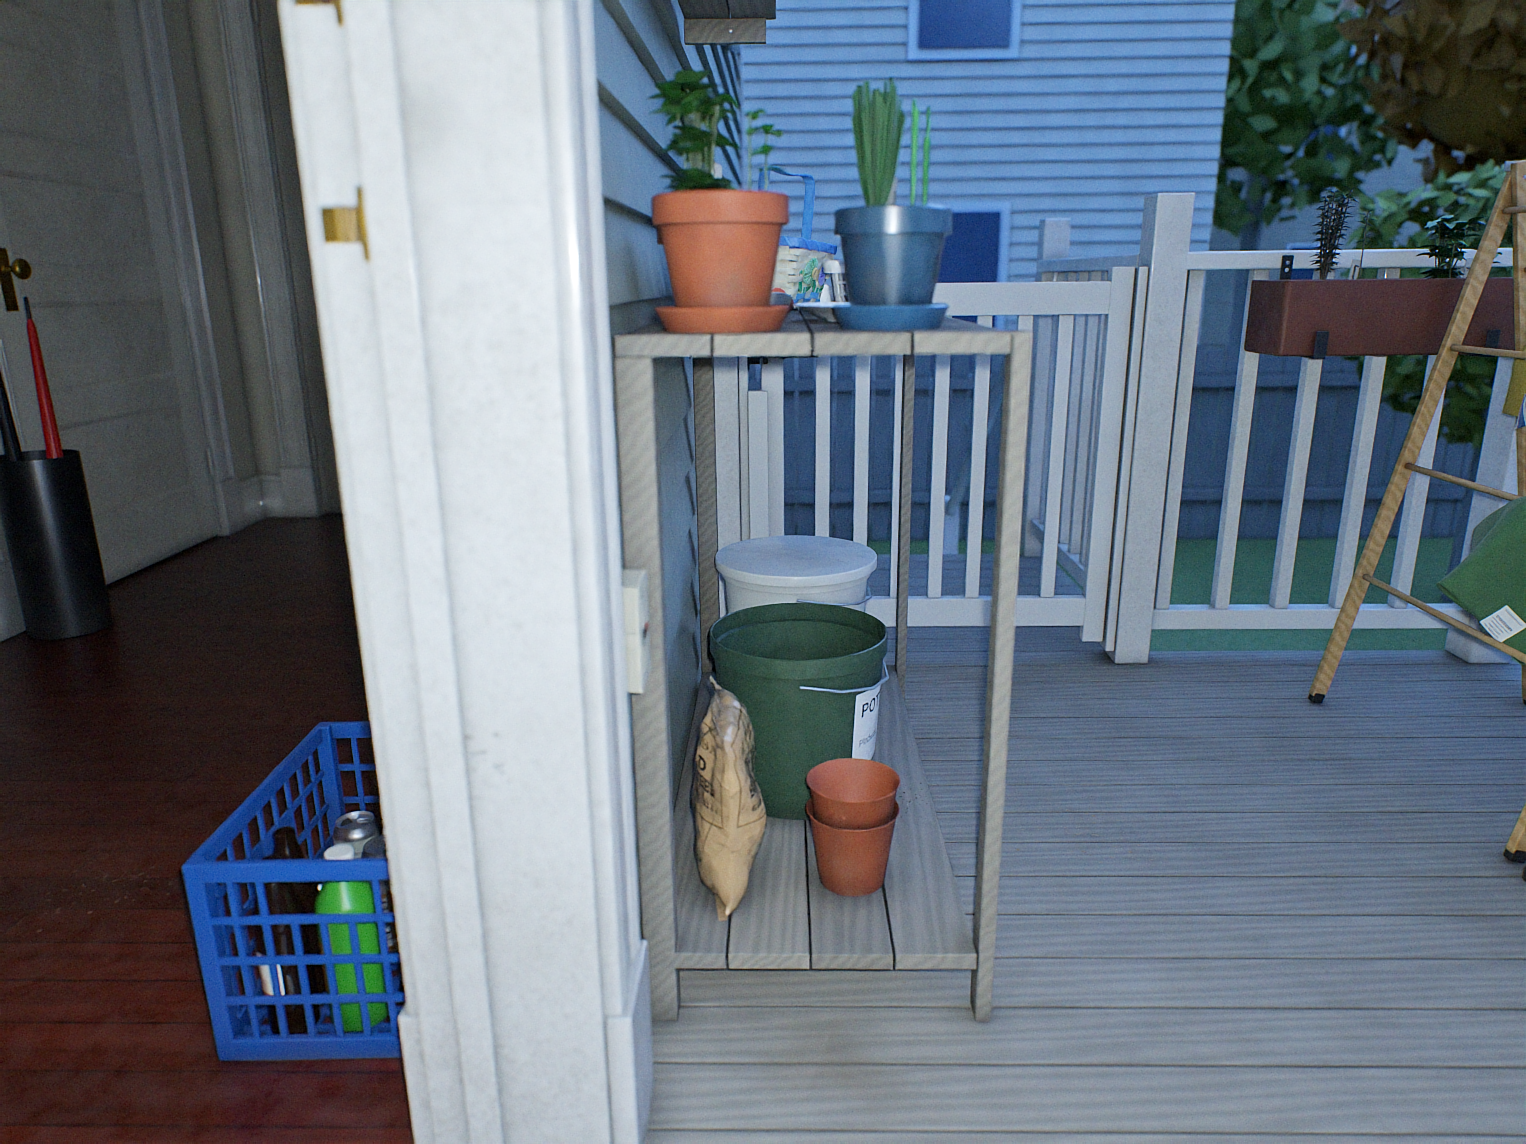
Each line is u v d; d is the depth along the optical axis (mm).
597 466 908
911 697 2318
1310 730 2128
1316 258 2229
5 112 2813
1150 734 2118
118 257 3289
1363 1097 1182
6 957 1455
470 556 887
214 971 1219
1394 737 2096
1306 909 1531
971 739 2105
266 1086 1216
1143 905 1546
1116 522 2414
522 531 880
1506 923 1494
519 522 877
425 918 989
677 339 1076
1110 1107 1172
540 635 906
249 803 1321
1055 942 1463
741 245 1088
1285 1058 1242
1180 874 1624
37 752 2092
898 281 1118
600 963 1010
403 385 836
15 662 2593
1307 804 1833
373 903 1271
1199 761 1998
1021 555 3477
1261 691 2329
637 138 1436
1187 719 2187
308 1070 1240
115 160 3265
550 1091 1043
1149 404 2323
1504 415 2350
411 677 919
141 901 1583
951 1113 1166
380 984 1295
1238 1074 1218
